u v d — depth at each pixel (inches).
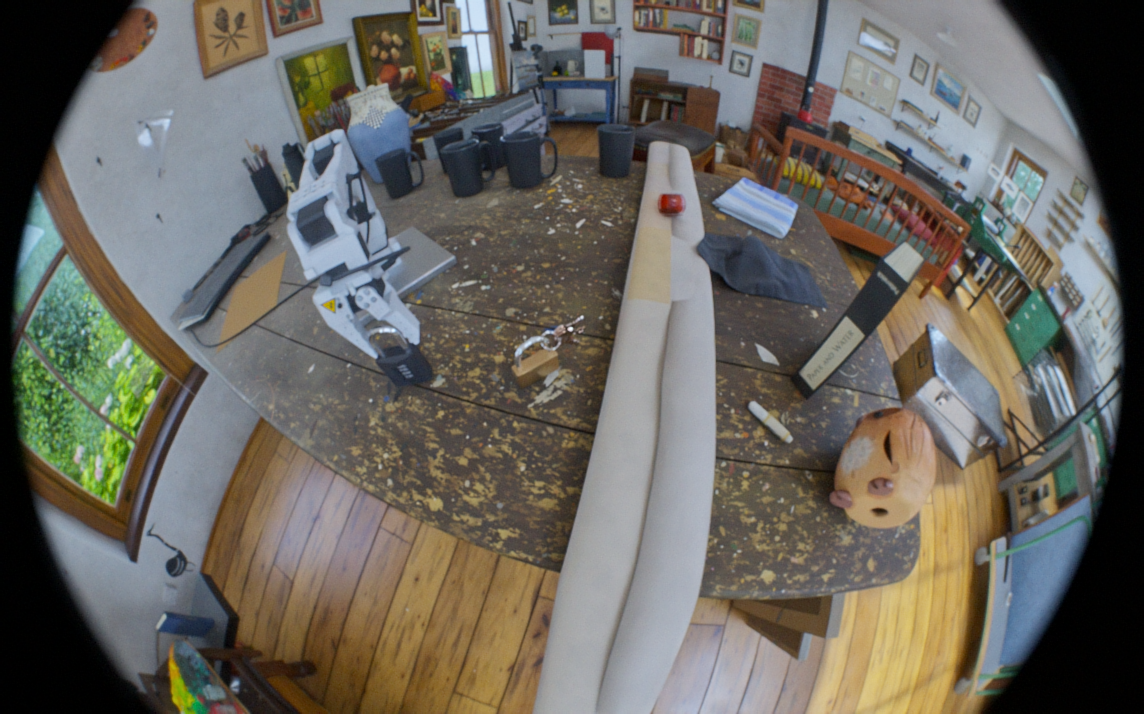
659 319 13.65
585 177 26.91
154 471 17.18
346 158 10.22
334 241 8.41
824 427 11.36
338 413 12.86
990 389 23.68
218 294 20.19
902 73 50.49
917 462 5.60
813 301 16.17
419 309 16.91
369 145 26.37
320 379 14.13
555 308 16.39
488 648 25.38
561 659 6.14
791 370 13.38
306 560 29.50
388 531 34.27
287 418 12.59
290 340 16.11
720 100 115.05
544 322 15.83
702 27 82.08
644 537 8.26
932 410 31.44
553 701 5.20
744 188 24.92
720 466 10.95
